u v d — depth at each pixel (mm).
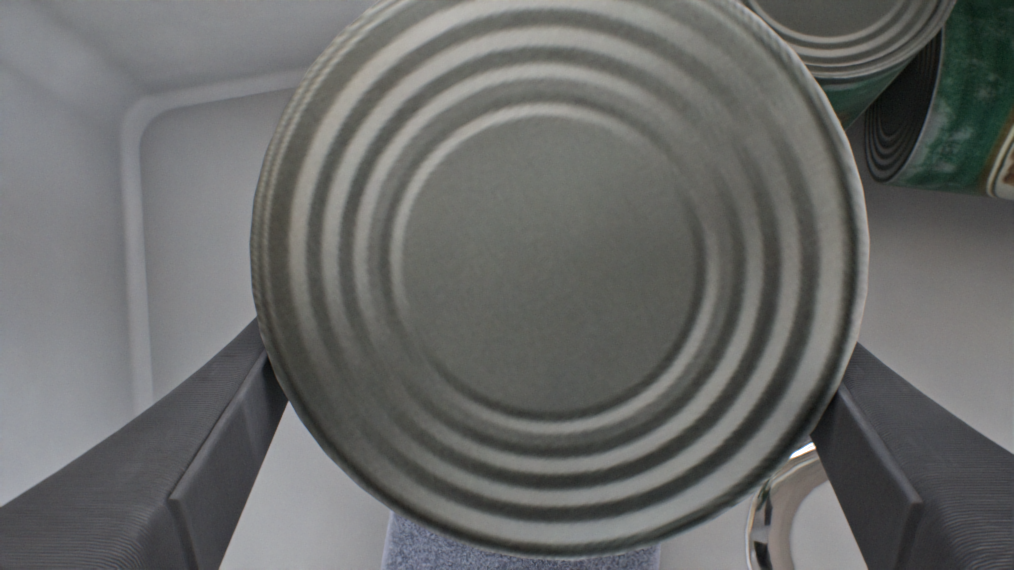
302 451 324
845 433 90
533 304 94
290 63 343
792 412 92
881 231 319
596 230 92
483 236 94
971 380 306
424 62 92
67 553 69
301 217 96
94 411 301
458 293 95
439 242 94
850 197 88
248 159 348
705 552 304
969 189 283
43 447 269
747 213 90
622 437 95
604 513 96
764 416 92
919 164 274
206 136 352
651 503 95
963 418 304
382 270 95
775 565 300
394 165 94
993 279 312
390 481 99
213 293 339
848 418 89
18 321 266
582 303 93
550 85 91
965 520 70
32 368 270
